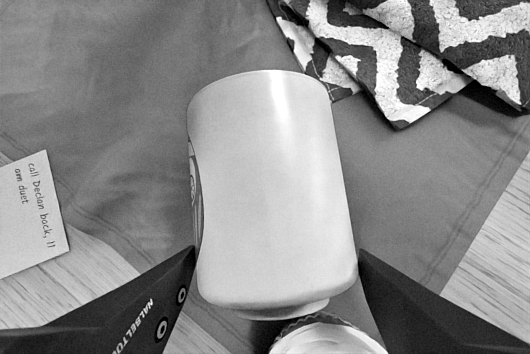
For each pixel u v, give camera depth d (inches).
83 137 7.48
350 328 4.78
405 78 6.53
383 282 3.70
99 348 2.59
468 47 6.08
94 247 6.89
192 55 7.73
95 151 7.36
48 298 6.72
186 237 6.72
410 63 6.54
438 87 6.51
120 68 7.83
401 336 3.33
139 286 3.38
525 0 5.98
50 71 8.02
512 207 6.29
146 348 3.35
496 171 6.42
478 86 6.89
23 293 6.80
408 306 3.16
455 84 6.52
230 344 6.15
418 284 3.42
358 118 6.96
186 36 7.89
